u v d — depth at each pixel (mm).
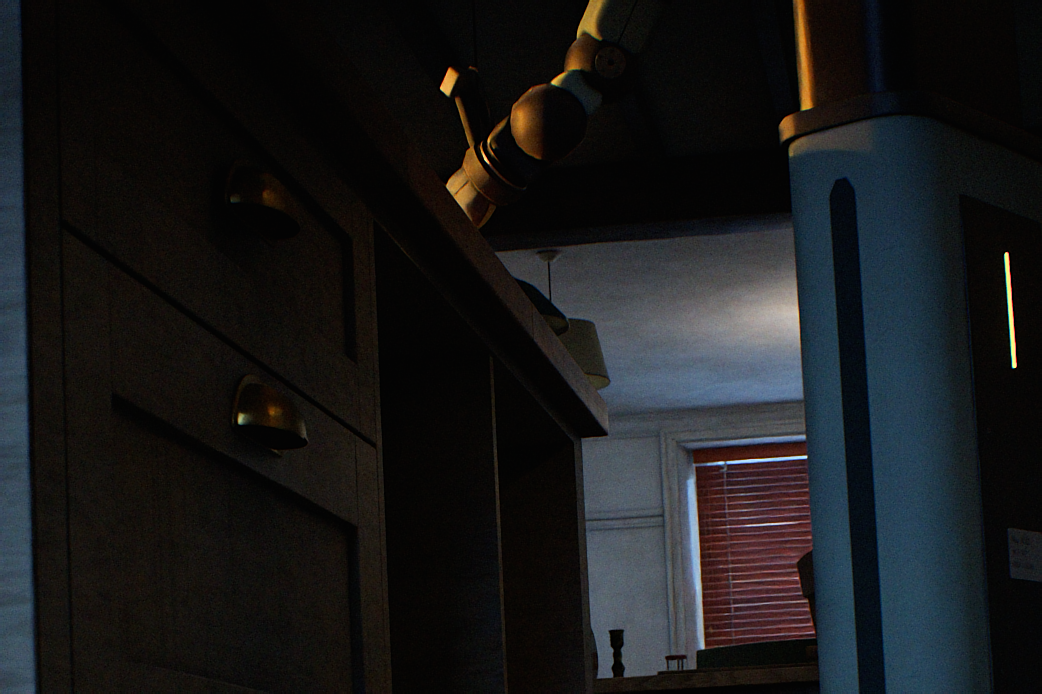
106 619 1121
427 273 1935
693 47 6840
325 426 1567
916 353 1474
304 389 1517
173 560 1255
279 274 1502
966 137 1522
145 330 1203
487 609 2214
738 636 12778
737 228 8026
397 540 2233
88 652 1094
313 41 1460
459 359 2233
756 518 12768
